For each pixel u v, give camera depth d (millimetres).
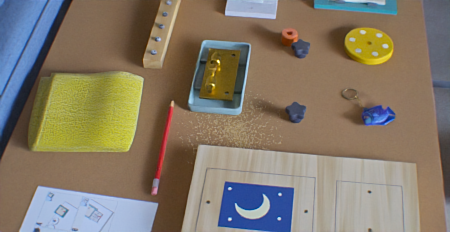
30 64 1099
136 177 941
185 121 1013
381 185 906
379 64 1096
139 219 892
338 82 1067
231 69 1069
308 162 934
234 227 862
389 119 999
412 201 887
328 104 1035
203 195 897
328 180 913
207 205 886
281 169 926
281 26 1162
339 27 1160
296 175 919
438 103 2054
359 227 860
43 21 1141
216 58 1065
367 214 874
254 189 903
